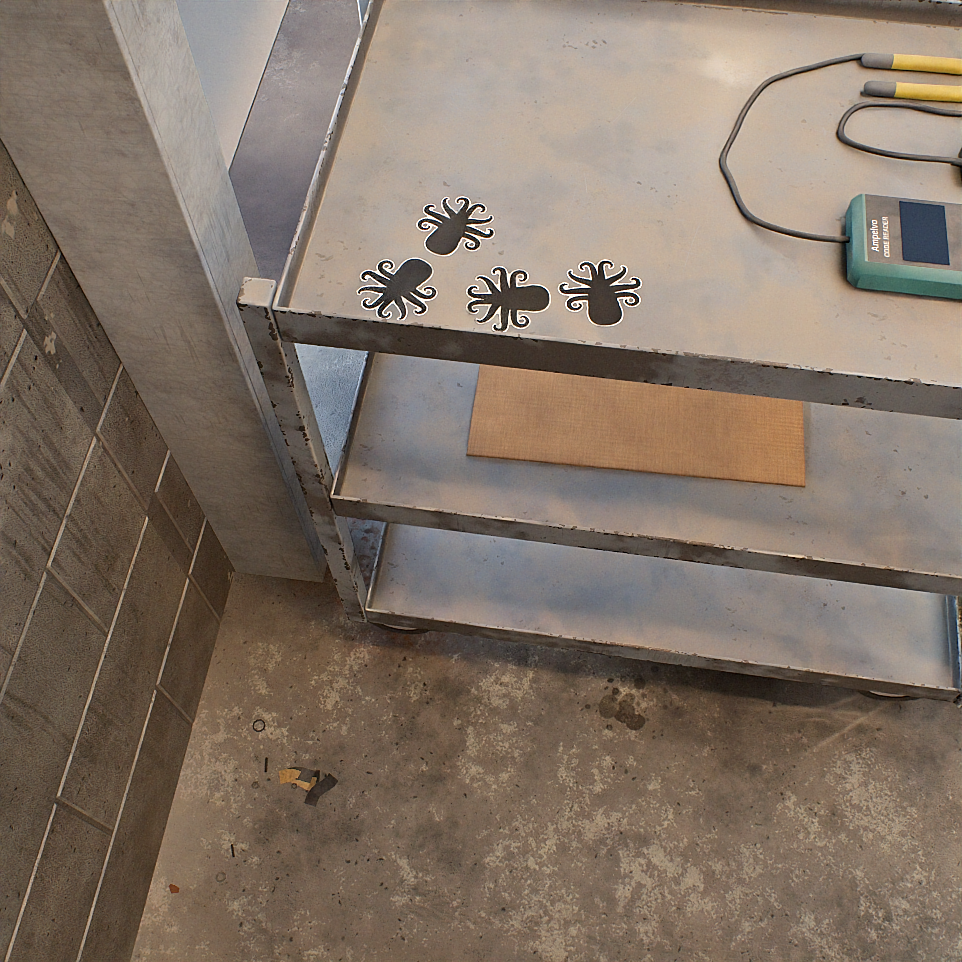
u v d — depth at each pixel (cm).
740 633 149.2
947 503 120.3
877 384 85.3
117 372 122.4
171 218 98.6
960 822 152.4
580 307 92.3
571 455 124.2
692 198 98.5
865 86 104.1
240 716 162.8
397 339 90.4
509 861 151.4
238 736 161.3
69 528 114.0
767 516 120.1
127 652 133.5
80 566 117.7
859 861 150.1
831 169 99.9
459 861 151.5
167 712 150.0
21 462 102.4
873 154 100.8
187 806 156.2
